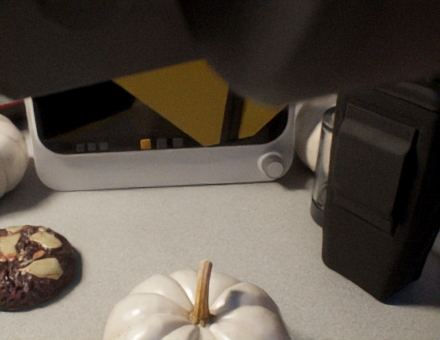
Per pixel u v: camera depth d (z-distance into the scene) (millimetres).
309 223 459
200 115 97
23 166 515
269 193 499
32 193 525
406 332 359
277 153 497
